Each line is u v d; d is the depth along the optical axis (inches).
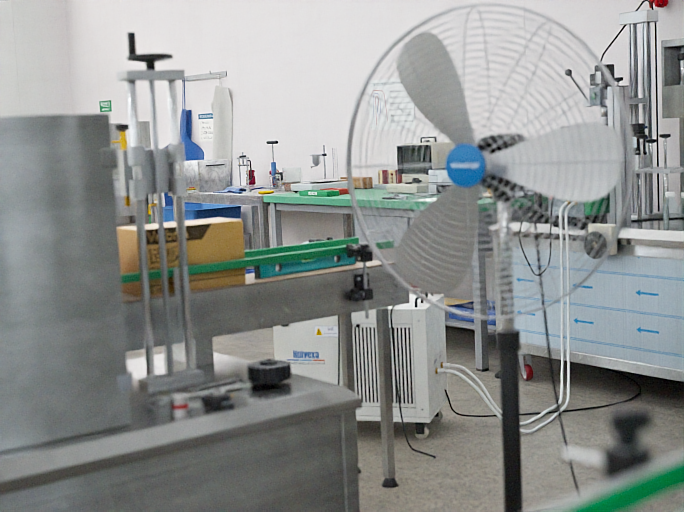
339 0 275.03
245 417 106.26
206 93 330.34
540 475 146.82
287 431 109.19
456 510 135.17
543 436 164.60
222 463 105.06
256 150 312.04
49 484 94.67
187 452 102.57
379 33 264.20
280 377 115.14
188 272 120.47
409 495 141.42
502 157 104.47
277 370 115.15
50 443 97.60
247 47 310.12
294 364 169.00
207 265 127.07
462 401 187.29
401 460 156.22
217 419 104.79
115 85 377.27
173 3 340.23
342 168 281.31
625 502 40.70
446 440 164.93
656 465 42.89
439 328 171.29
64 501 95.71
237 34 313.49
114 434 99.54
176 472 102.14
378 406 170.60
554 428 168.52
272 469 108.54
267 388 114.36
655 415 173.03
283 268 136.87
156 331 123.59
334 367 167.19
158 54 114.38
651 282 174.19
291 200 250.63
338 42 277.13
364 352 165.71
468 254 108.44
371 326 164.69
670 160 202.73
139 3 357.55
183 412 104.33
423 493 141.92
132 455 98.68
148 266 124.07
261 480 107.84
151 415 105.64
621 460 43.48
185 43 337.03
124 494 99.10
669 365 173.14
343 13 274.31
